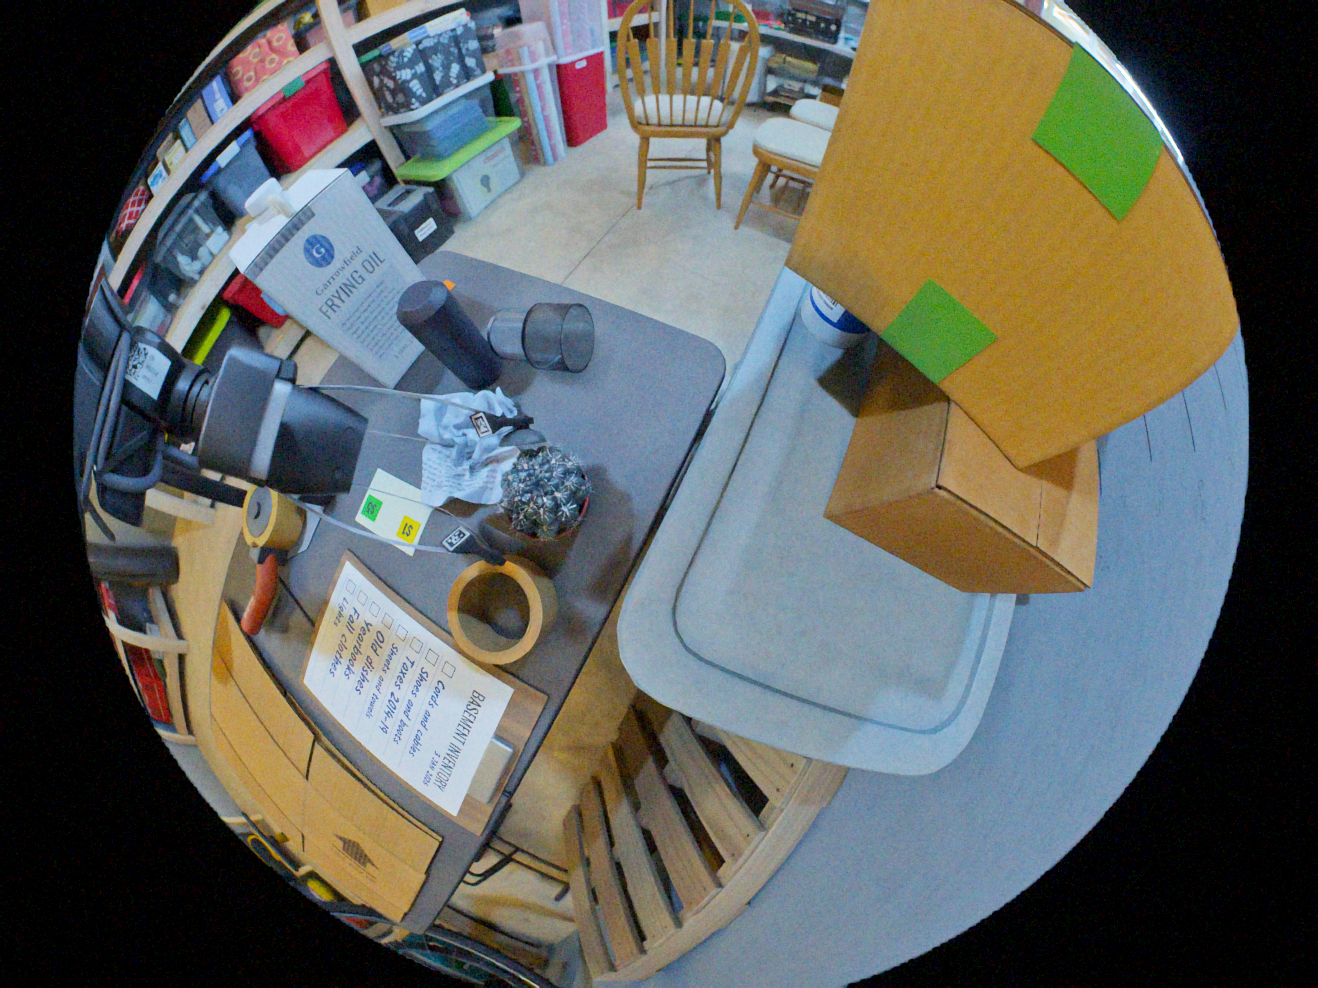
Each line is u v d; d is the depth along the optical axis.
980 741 0.186
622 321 0.438
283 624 0.269
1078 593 0.173
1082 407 0.099
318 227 0.214
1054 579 0.141
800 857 0.256
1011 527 0.141
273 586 0.265
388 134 1.122
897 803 0.217
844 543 0.280
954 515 0.162
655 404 0.392
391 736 0.235
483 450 0.338
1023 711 0.162
